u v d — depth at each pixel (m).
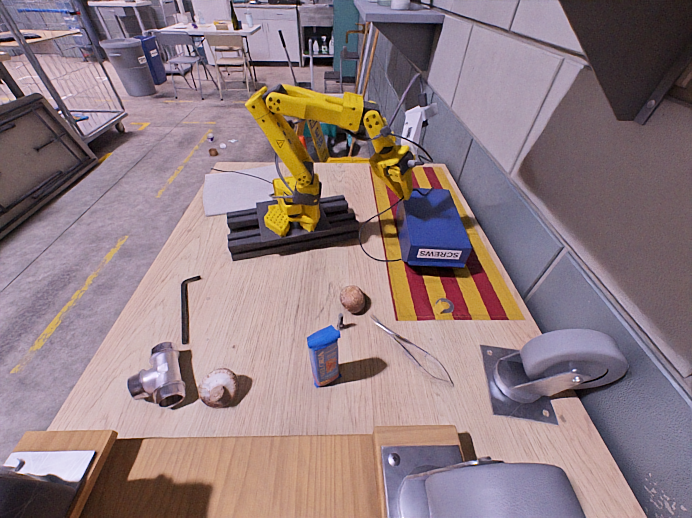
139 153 2.854
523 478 0.177
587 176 0.388
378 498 0.278
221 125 3.413
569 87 0.417
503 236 0.583
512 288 0.524
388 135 0.421
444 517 0.188
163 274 0.532
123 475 0.300
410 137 0.438
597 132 0.373
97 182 2.453
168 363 0.380
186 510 0.281
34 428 1.137
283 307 0.485
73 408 0.368
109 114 3.120
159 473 0.302
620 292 0.343
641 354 0.319
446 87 0.883
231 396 0.366
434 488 0.202
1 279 1.674
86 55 5.850
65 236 1.952
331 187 0.761
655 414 0.305
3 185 1.963
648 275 0.312
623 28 0.265
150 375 0.367
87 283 1.664
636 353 0.324
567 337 0.319
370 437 0.329
